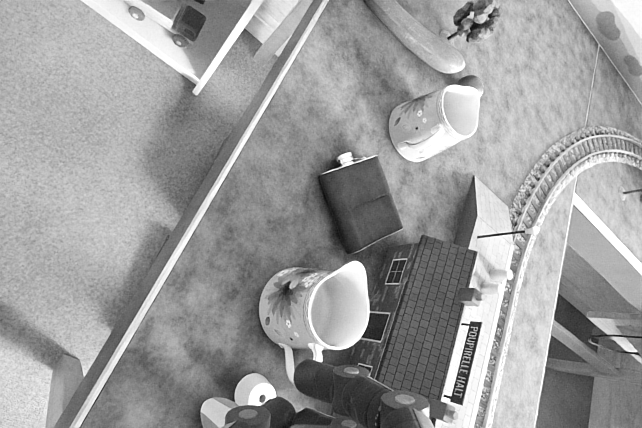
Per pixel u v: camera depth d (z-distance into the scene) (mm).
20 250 1009
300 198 479
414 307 449
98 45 1173
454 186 632
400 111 560
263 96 511
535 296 706
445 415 389
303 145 491
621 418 2169
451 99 559
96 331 1071
